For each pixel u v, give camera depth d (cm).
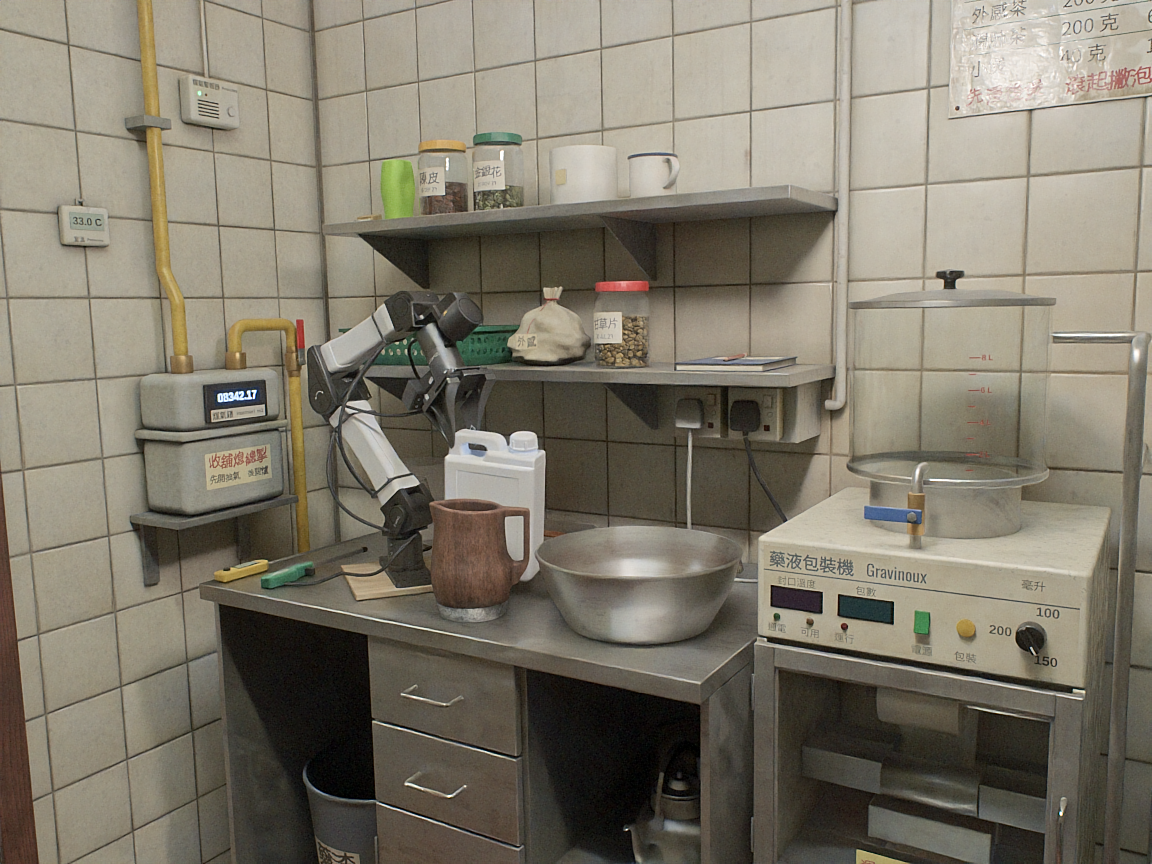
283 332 223.0
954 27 153.8
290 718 195.6
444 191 189.6
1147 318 145.3
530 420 206.0
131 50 187.6
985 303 121.0
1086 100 145.6
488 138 182.1
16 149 170.1
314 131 228.2
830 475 173.6
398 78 213.5
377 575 175.2
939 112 156.9
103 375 186.1
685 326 184.7
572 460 201.6
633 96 184.7
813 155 168.3
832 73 165.0
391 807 159.4
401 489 171.3
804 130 168.6
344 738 208.9
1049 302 124.7
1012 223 153.3
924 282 161.4
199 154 201.6
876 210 163.9
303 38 223.7
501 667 143.7
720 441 183.7
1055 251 150.6
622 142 187.0
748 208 160.4
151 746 199.0
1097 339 124.6
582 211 165.4
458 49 204.3
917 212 160.5
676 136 181.1
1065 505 147.7
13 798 174.1
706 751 129.4
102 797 190.2
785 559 129.8
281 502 205.5
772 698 131.7
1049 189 150.0
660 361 188.3
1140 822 153.9
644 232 181.3
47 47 173.8
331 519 238.7
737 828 139.2
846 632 126.6
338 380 178.9
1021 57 149.4
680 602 135.8
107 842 191.7
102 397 186.1
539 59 194.7
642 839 148.0
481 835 150.2
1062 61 146.6
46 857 181.2
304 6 223.4
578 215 166.6
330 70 223.6
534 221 176.1
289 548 227.8
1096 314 148.7
